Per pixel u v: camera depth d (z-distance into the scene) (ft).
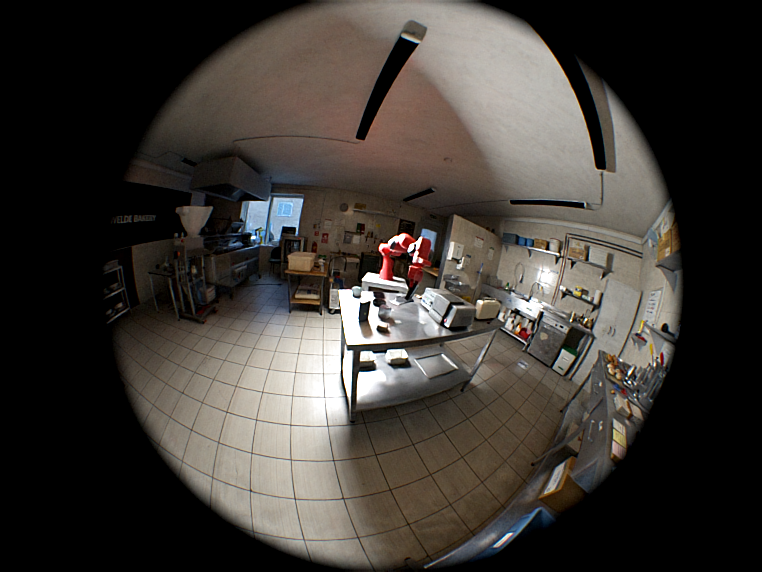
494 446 2.057
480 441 2.346
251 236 11.623
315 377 4.102
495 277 10.708
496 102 1.641
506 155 3.744
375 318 2.985
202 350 2.477
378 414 3.342
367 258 15.062
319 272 7.650
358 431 2.689
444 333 2.823
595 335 2.947
